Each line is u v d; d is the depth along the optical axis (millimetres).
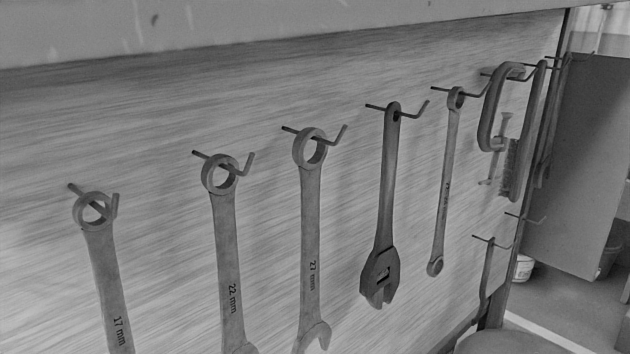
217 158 401
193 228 464
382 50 586
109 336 379
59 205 365
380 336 827
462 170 854
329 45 518
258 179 505
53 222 366
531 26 872
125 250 418
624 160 1022
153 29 192
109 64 359
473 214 953
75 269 390
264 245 544
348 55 545
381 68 596
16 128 328
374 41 570
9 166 332
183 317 490
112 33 181
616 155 1030
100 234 348
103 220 348
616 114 1008
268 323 593
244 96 458
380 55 586
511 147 948
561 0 478
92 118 362
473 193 921
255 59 454
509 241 1168
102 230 349
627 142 1009
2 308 359
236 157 475
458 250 956
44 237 365
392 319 839
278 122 500
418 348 966
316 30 255
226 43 218
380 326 815
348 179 619
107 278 363
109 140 377
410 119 680
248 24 223
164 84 396
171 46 200
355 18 274
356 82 570
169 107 405
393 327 852
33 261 364
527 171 1102
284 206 547
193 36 205
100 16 176
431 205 810
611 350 2476
